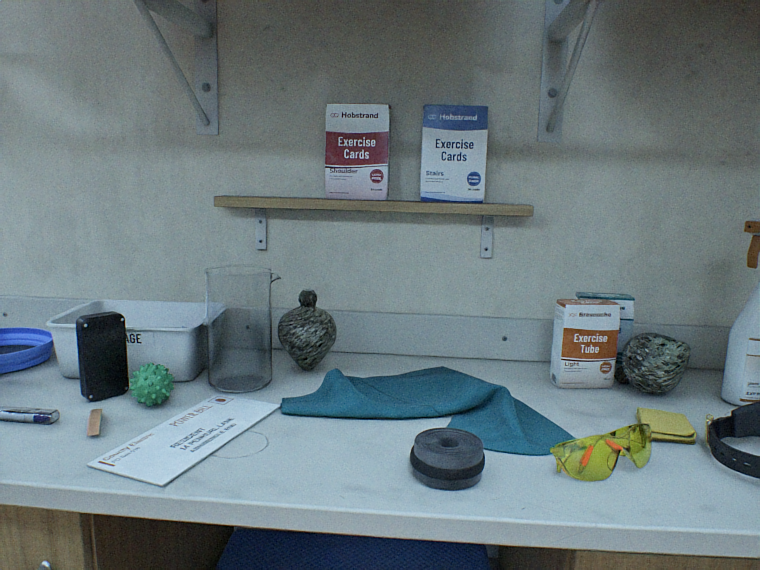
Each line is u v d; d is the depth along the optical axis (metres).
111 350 0.849
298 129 1.059
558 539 0.584
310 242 1.094
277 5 1.023
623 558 0.599
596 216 1.045
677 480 0.665
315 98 1.047
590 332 0.931
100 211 1.116
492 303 1.088
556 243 1.059
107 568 0.698
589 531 0.580
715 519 0.589
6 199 1.127
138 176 1.098
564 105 1.015
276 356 1.073
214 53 1.042
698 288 1.053
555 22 0.936
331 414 0.808
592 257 1.058
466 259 1.077
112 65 1.065
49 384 0.905
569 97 1.012
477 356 1.087
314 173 1.071
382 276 1.095
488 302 1.088
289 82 1.046
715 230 1.032
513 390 0.935
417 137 1.045
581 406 0.876
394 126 1.045
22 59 1.076
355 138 1.012
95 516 0.669
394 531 0.597
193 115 1.069
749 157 1.005
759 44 0.971
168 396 0.830
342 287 1.105
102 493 0.617
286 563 1.025
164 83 1.063
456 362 1.066
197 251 1.115
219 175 1.086
